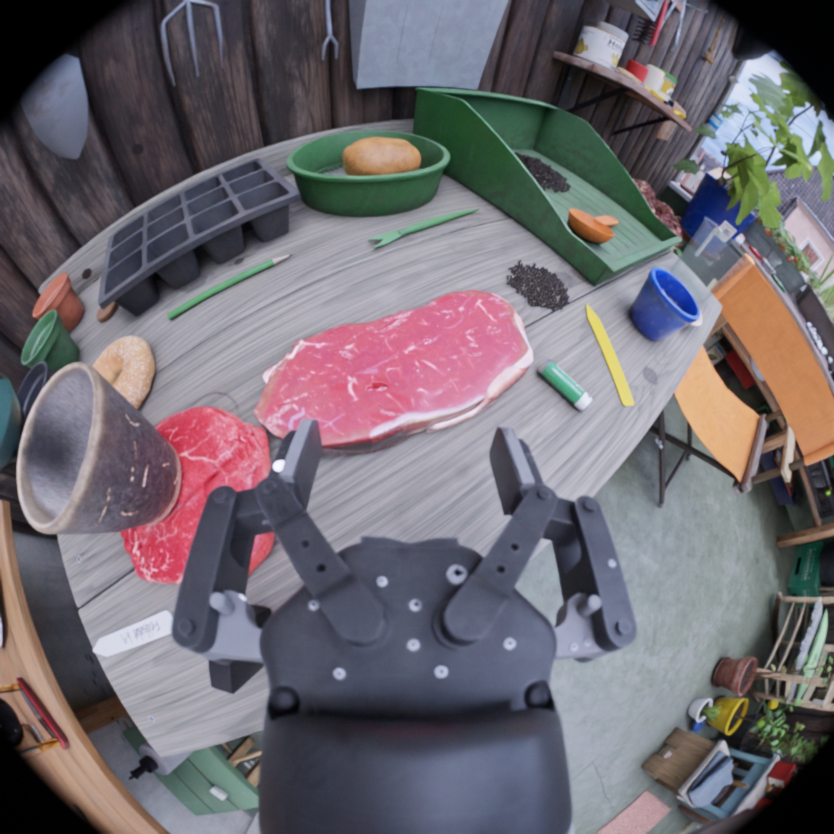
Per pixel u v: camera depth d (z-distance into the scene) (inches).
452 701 2.10
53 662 8.92
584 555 3.50
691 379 31.87
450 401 7.69
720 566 37.20
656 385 9.78
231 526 3.43
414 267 10.52
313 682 2.13
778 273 28.28
